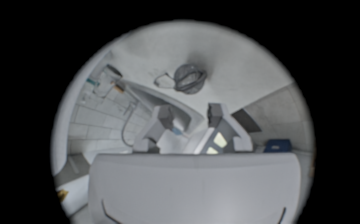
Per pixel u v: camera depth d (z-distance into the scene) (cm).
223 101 10.8
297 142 37.7
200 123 28.3
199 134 131.7
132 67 10.0
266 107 52.9
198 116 23.0
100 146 39.3
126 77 15.6
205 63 5.6
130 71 11.8
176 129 83.6
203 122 25.8
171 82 12.7
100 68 5.3
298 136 32.7
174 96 18.6
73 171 14.6
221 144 138.9
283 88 20.2
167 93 18.6
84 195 29.8
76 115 13.6
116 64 8.6
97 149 37.3
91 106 19.6
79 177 16.2
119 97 33.8
